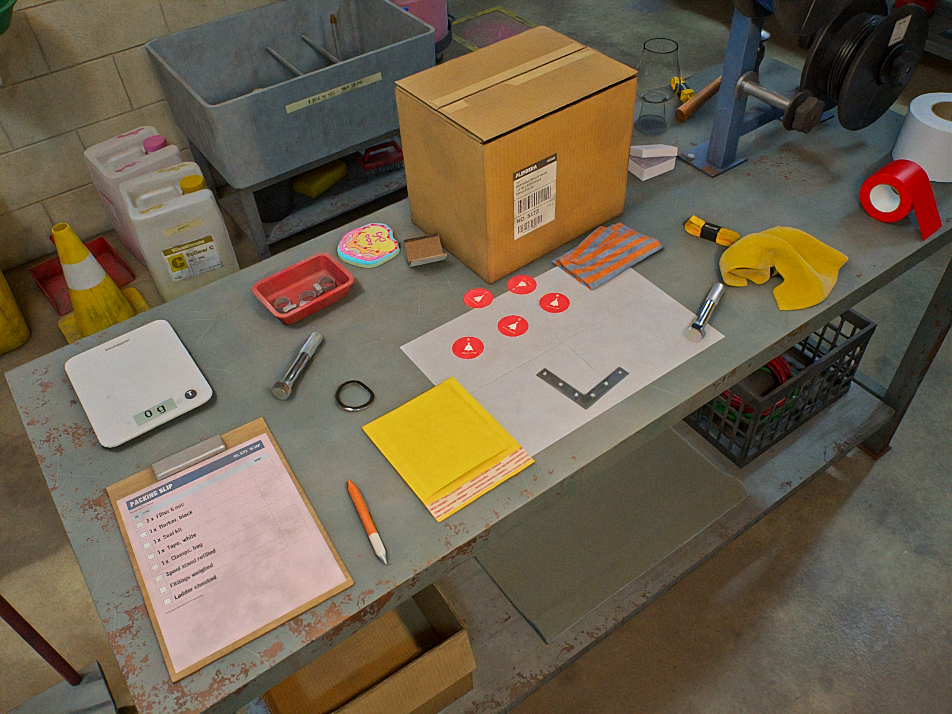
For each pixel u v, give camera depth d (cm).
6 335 250.9
